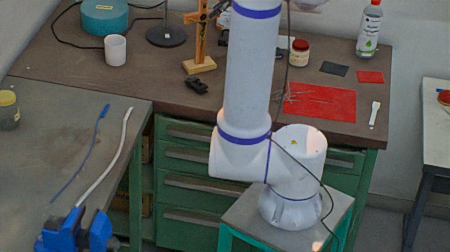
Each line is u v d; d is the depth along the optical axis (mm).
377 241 3497
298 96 2788
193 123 2767
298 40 2924
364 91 2843
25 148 2467
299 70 2921
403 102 3285
